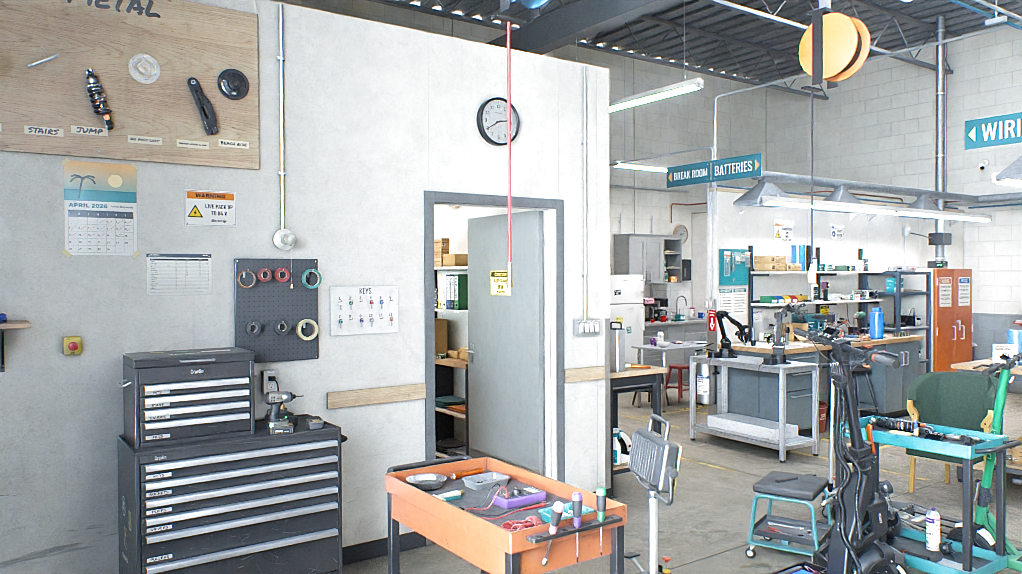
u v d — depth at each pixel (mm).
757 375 7381
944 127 9842
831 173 12300
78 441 3516
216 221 3855
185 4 3750
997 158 10318
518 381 5401
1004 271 10265
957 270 9554
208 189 3834
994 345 5726
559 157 5123
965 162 10649
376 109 4355
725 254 7699
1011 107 10172
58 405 3469
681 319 11303
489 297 5699
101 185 3559
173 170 3739
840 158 12170
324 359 4191
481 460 3022
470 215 6651
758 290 8096
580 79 5222
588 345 5285
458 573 4135
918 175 11176
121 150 3593
